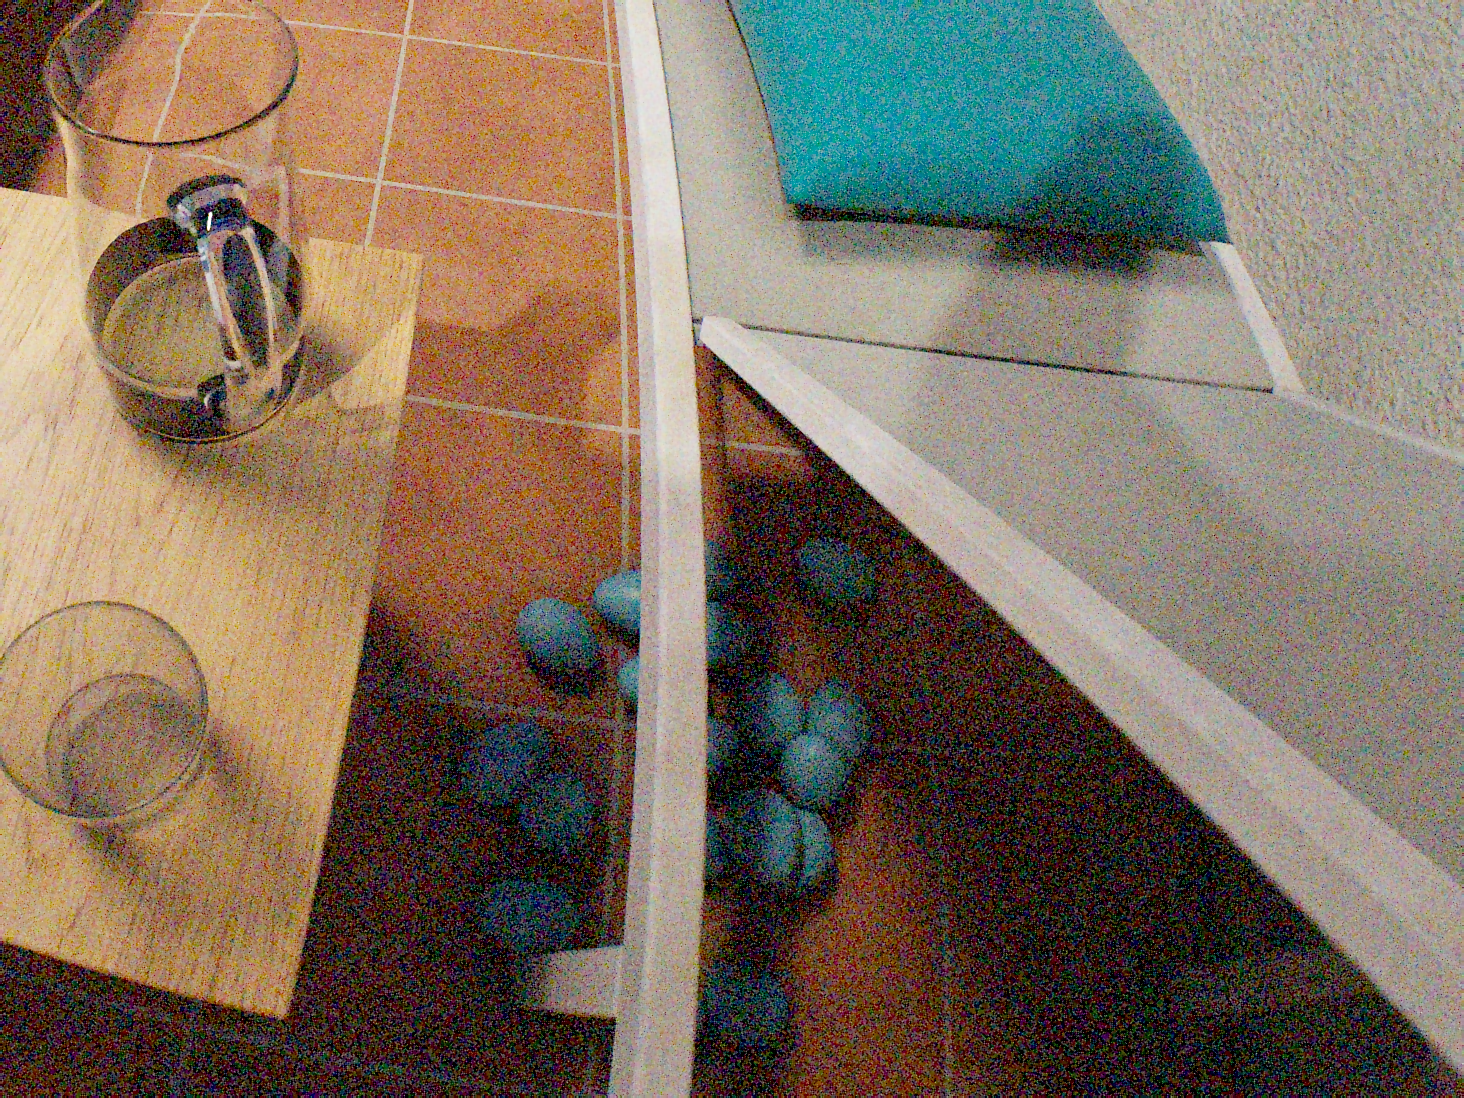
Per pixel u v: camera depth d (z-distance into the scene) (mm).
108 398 509
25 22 1458
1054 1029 487
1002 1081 470
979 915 566
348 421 494
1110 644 195
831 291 661
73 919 327
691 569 518
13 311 552
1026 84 651
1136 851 569
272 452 483
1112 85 652
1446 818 108
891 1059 503
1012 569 247
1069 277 652
